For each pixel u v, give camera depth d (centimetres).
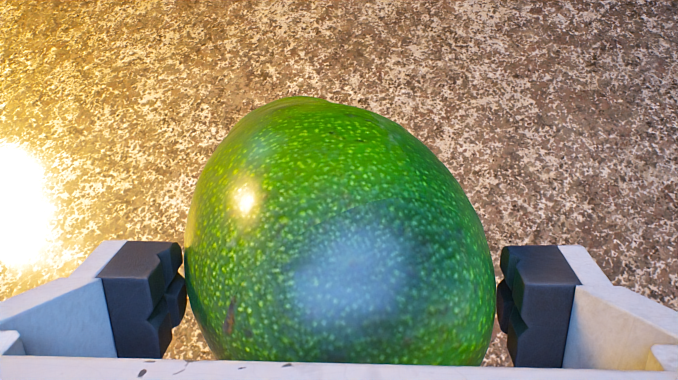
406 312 8.7
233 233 9.6
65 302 9.2
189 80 54.2
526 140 48.2
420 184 9.9
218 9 59.4
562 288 9.3
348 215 9.2
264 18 58.3
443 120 49.9
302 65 54.4
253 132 11.4
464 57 53.8
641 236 42.9
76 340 9.5
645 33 54.1
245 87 53.3
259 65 54.7
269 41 56.4
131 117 52.1
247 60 55.2
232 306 9.3
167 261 10.8
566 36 54.5
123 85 54.3
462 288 9.3
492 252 42.9
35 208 47.3
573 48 53.6
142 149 50.0
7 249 45.4
